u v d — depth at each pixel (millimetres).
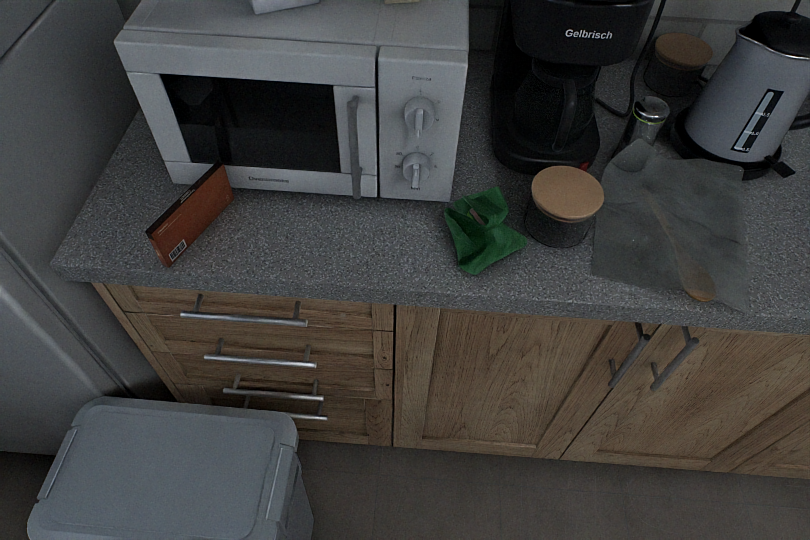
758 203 908
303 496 1221
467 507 1471
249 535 873
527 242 844
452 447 1387
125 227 841
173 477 918
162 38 692
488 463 1542
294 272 798
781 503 1499
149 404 1004
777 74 812
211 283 805
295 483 1007
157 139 807
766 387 1041
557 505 1480
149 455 939
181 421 976
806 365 967
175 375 1161
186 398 1255
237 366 1125
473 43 1151
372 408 1227
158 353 1085
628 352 958
